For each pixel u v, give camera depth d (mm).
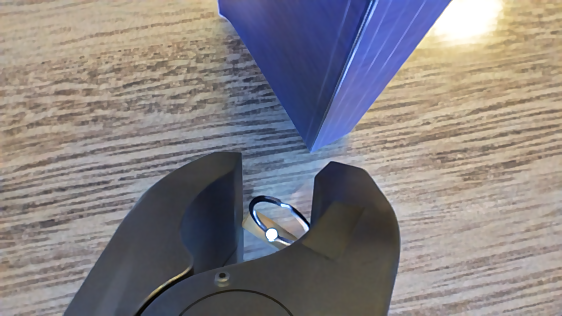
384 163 231
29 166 228
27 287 216
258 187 227
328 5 95
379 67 121
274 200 147
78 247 220
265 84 239
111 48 242
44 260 218
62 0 248
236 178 147
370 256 95
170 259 91
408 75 241
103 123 233
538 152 233
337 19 94
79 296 80
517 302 217
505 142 234
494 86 240
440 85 240
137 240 97
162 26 245
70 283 216
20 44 242
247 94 238
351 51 96
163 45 243
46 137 232
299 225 224
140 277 86
